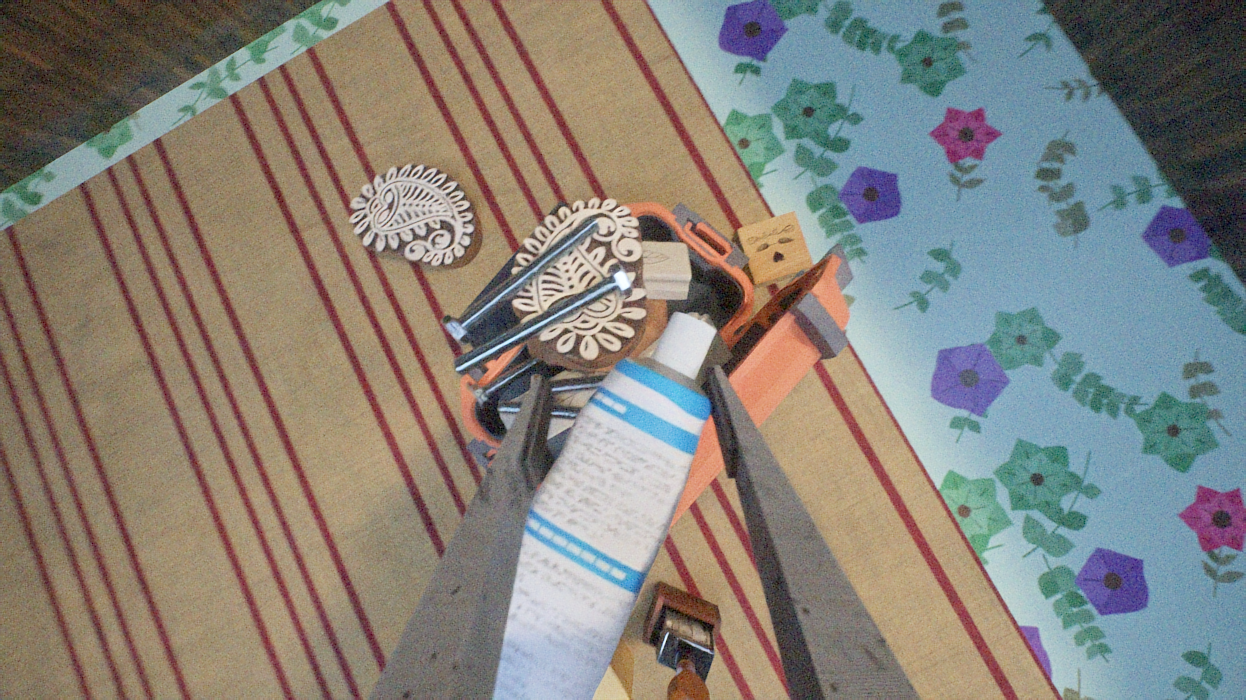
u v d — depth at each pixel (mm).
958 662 360
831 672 59
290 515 420
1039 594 360
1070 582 358
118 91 444
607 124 420
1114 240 374
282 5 445
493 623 77
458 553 79
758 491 85
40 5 363
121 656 425
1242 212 341
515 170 425
